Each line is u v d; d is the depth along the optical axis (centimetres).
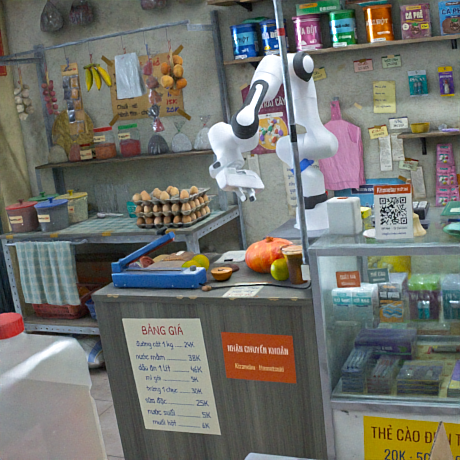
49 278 349.6
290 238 282.0
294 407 220.1
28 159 416.0
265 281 230.9
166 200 321.6
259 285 227.1
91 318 364.3
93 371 371.7
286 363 217.3
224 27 345.8
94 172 398.5
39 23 389.6
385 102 322.6
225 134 256.5
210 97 358.2
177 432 241.8
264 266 234.9
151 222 328.5
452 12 291.4
